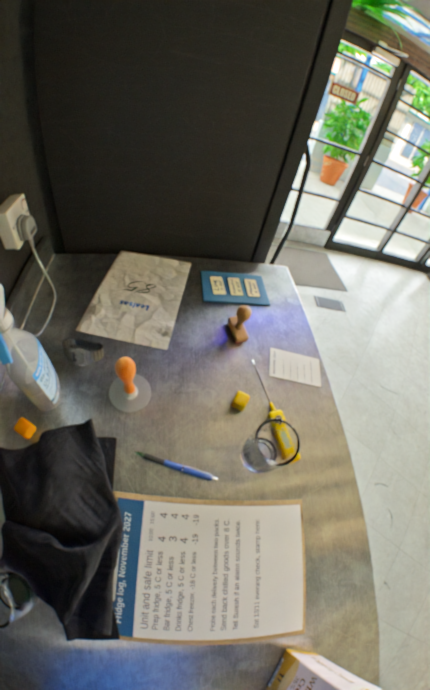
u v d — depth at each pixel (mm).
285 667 221
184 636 260
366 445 1412
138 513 360
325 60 350
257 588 312
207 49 349
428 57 898
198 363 532
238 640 262
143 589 296
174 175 581
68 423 426
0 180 400
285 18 283
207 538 351
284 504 393
